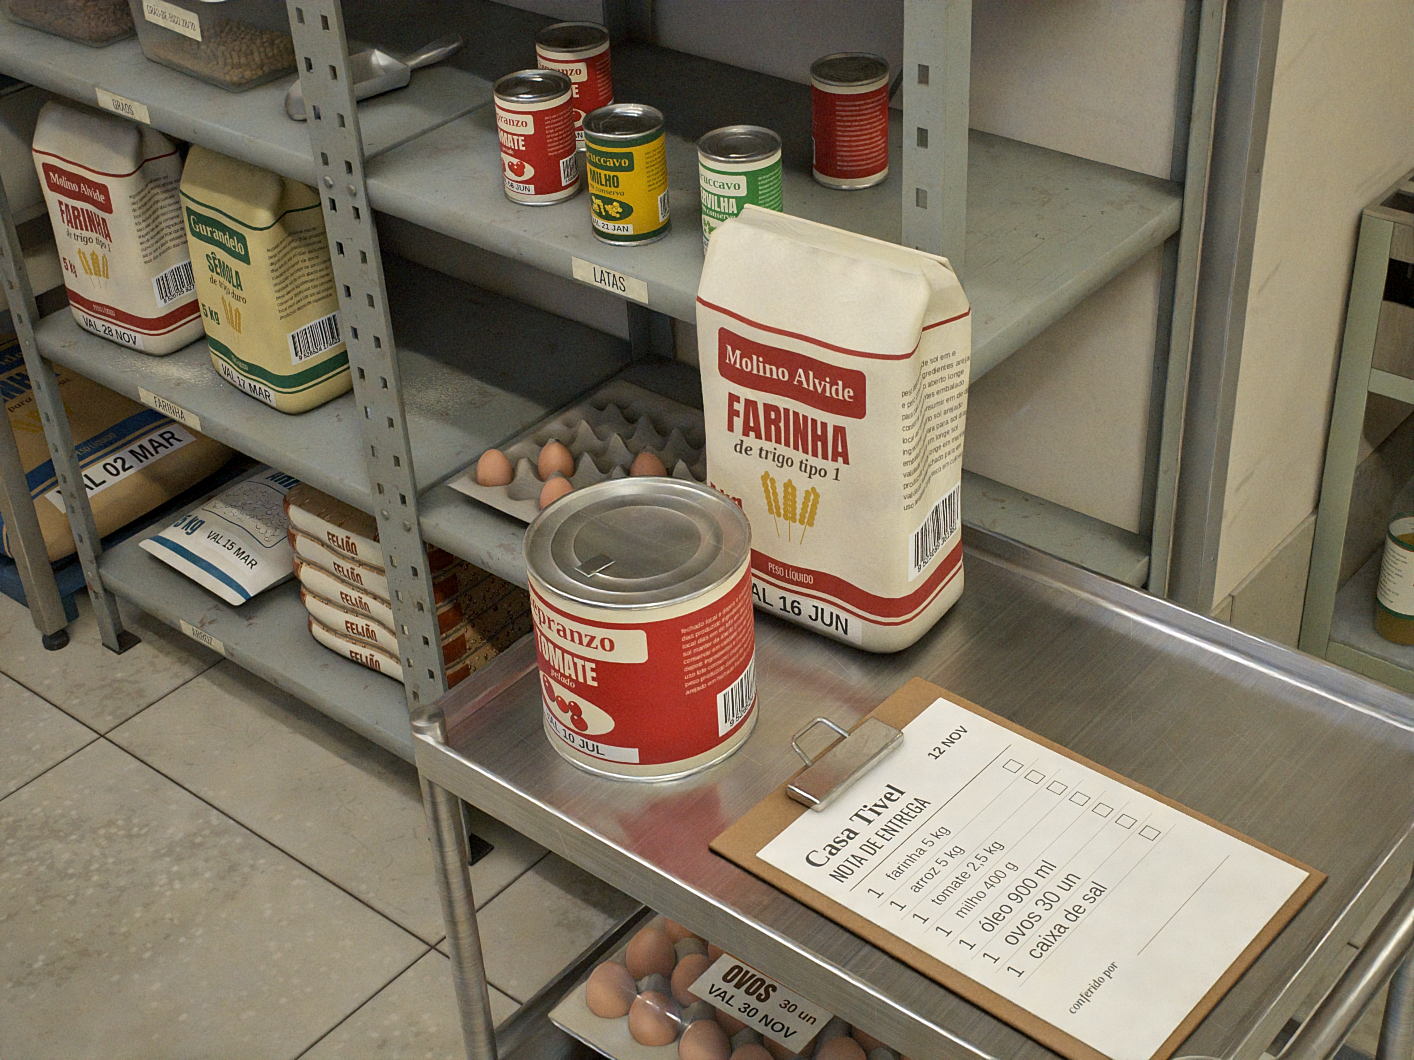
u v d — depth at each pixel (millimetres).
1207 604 2205
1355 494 2452
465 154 2067
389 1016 2358
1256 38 1829
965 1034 1198
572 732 1397
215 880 2560
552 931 2456
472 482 2263
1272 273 2037
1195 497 2117
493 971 2407
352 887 2536
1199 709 1430
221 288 2433
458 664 2584
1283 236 2027
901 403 1374
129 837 2635
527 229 1916
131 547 2921
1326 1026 1077
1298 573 2387
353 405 2471
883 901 1283
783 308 1394
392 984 2399
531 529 1388
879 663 1491
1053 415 2194
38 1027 2374
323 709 2630
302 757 2748
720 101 2147
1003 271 1797
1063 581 1555
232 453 3202
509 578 2200
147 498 3095
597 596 1327
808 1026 1581
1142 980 1218
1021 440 2241
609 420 2354
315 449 2391
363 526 2516
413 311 2665
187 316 2592
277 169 2123
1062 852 1311
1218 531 2157
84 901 2542
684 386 2469
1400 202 2212
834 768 1374
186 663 2935
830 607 1498
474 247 2720
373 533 2504
